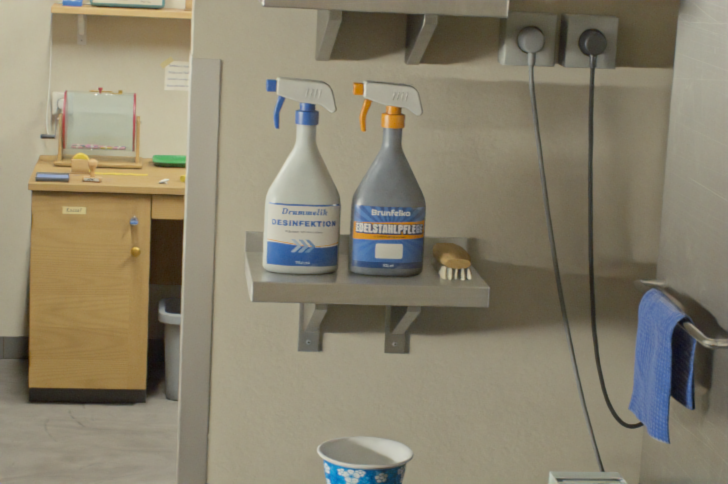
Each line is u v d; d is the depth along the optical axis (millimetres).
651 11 2594
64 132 6055
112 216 5814
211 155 2560
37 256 5812
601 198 2643
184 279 2592
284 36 2540
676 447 2498
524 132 2609
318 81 2434
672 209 2549
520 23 2525
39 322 5857
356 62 2559
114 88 6321
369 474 2332
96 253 5832
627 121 2623
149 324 6508
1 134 6307
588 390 2701
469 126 2597
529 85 2529
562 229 2645
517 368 2681
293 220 2438
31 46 6258
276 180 2445
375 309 2637
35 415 5811
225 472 2661
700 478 2387
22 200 6363
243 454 2659
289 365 2639
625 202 2648
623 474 2736
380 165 2449
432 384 2671
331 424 2665
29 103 6297
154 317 6505
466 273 2489
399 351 2650
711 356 2355
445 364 2667
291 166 2436
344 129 2577
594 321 2614
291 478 2675
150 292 6485
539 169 2558
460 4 2358
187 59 6330
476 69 2582
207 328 2611
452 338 2660
